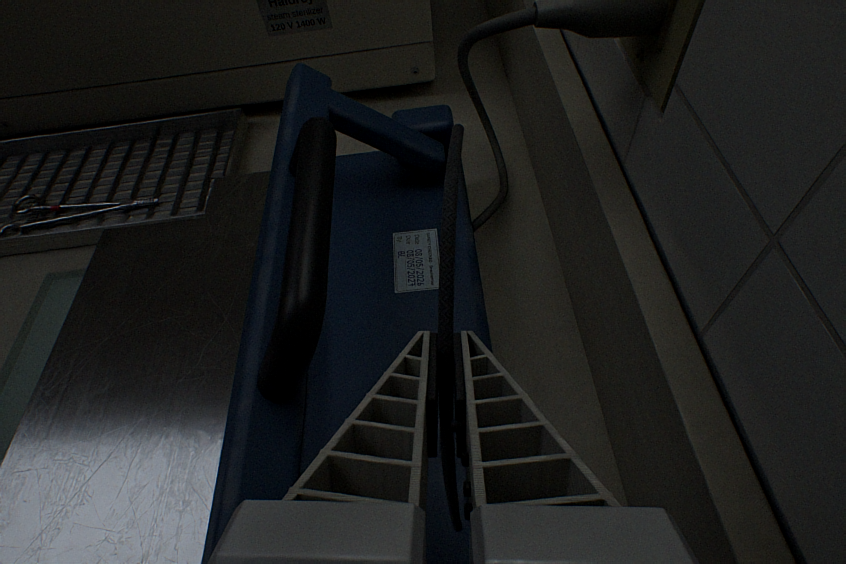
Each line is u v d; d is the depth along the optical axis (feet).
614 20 0.666
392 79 1.603
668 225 0.727
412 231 1.093
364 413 0.313
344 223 1.134
